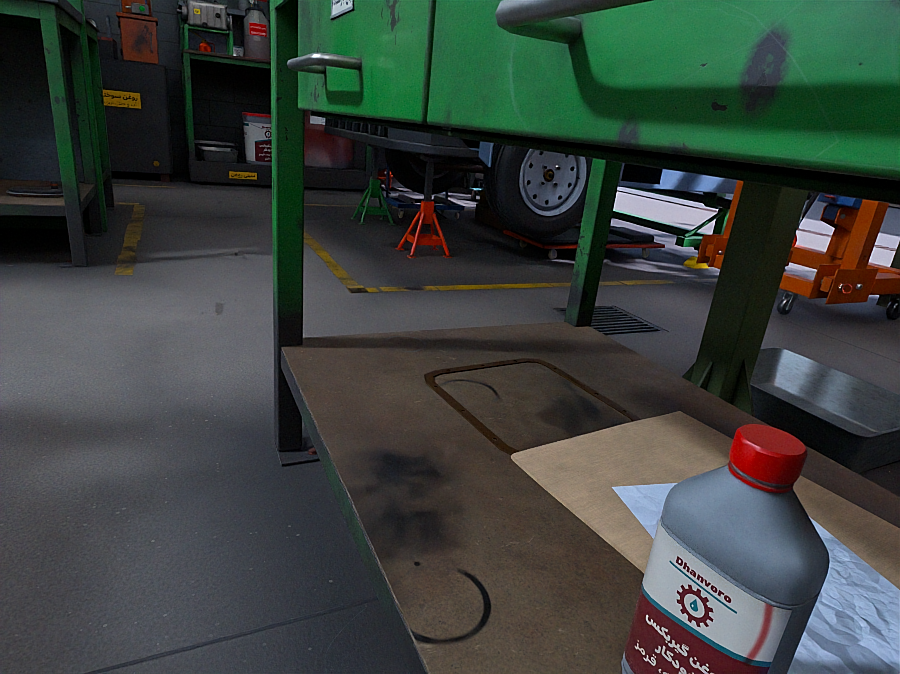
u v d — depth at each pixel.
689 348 1.898
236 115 4.938
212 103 4.833
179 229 2.829
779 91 0.158
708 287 2.770
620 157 0.239
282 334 1.005
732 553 0.355
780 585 0.338
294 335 1.015
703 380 1.160
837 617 0.531
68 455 1.021
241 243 2.678
